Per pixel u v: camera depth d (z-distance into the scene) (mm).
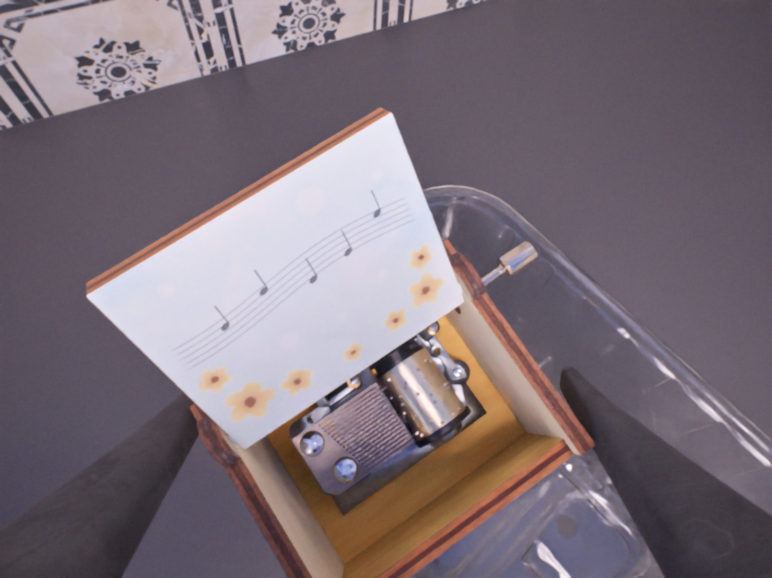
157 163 334
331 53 380
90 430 267
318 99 362
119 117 347
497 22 403
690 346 304
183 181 330
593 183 347
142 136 342
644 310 312
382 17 386
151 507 96
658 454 97
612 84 384
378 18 385
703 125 373
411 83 373
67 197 320
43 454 261
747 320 313
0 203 316
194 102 355
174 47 339
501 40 396
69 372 278
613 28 408
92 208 318
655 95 382
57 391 274
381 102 365
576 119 368
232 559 247
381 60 380
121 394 275
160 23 322
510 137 359
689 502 84
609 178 349
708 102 382
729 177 356
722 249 332
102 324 289
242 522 254
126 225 315
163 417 111
